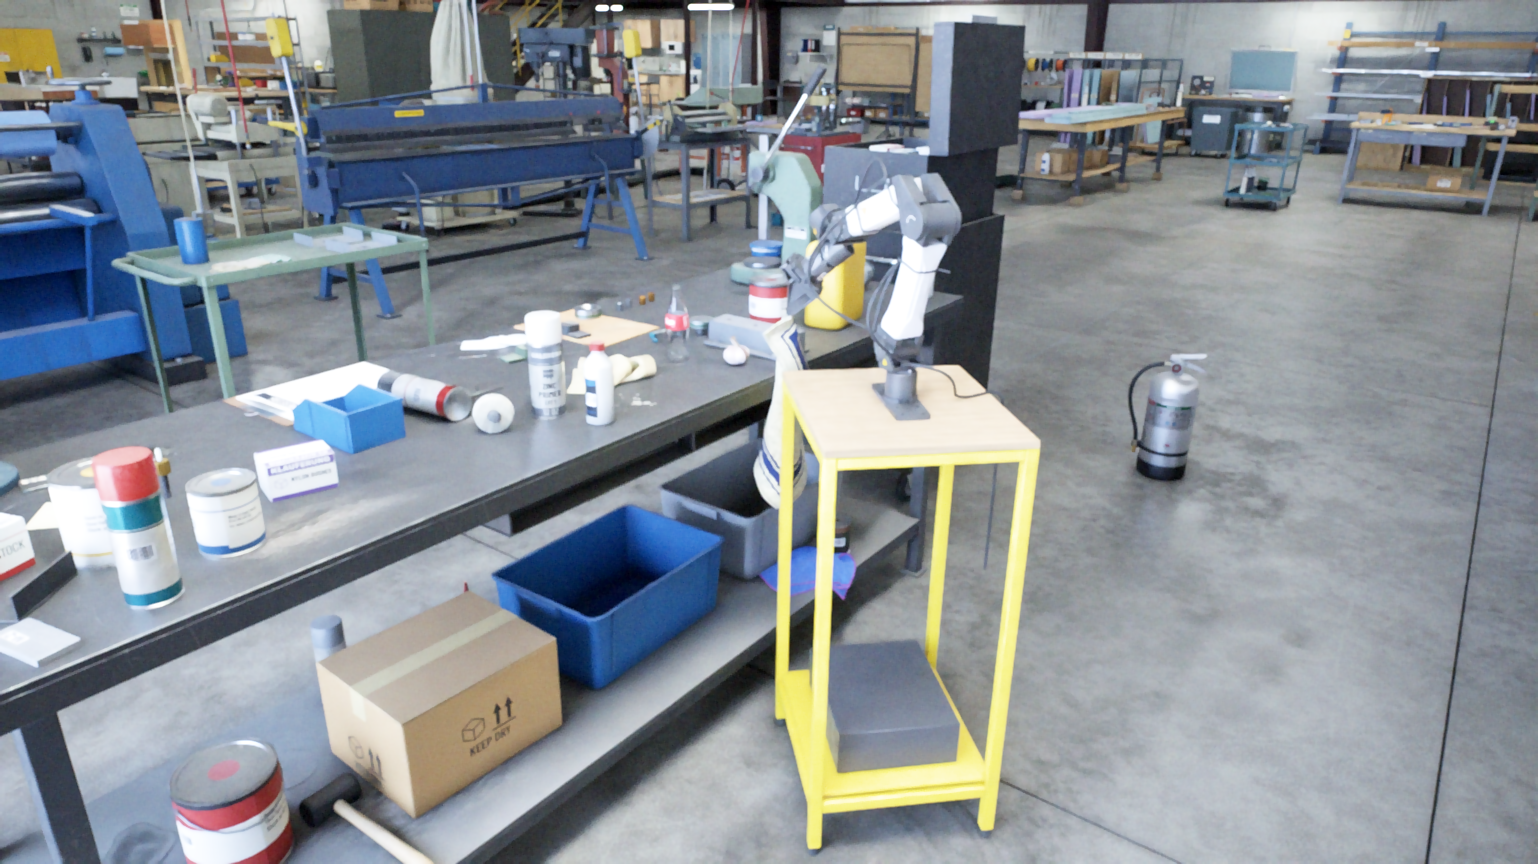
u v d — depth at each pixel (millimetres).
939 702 2117
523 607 2271
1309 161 15369
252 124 7299
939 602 2364
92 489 1282
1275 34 16933
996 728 1987
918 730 2040
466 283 6788
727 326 2320
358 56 14646
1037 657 2713
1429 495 3752
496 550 3236
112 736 2350
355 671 1910
